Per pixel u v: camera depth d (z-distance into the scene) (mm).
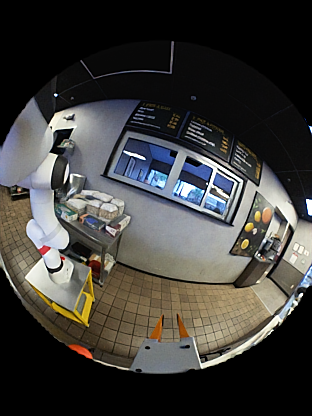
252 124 636
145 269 1476
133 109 1037
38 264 242
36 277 162
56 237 255
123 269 1400
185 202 1296
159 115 1044
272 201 1233
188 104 891
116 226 894
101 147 1155
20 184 74
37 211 173
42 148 59
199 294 1260
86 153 1165
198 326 606
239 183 1237
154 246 1391
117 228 868
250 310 666
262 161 1085
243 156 1109
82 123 1048
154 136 1137
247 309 723
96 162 1195
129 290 1048
